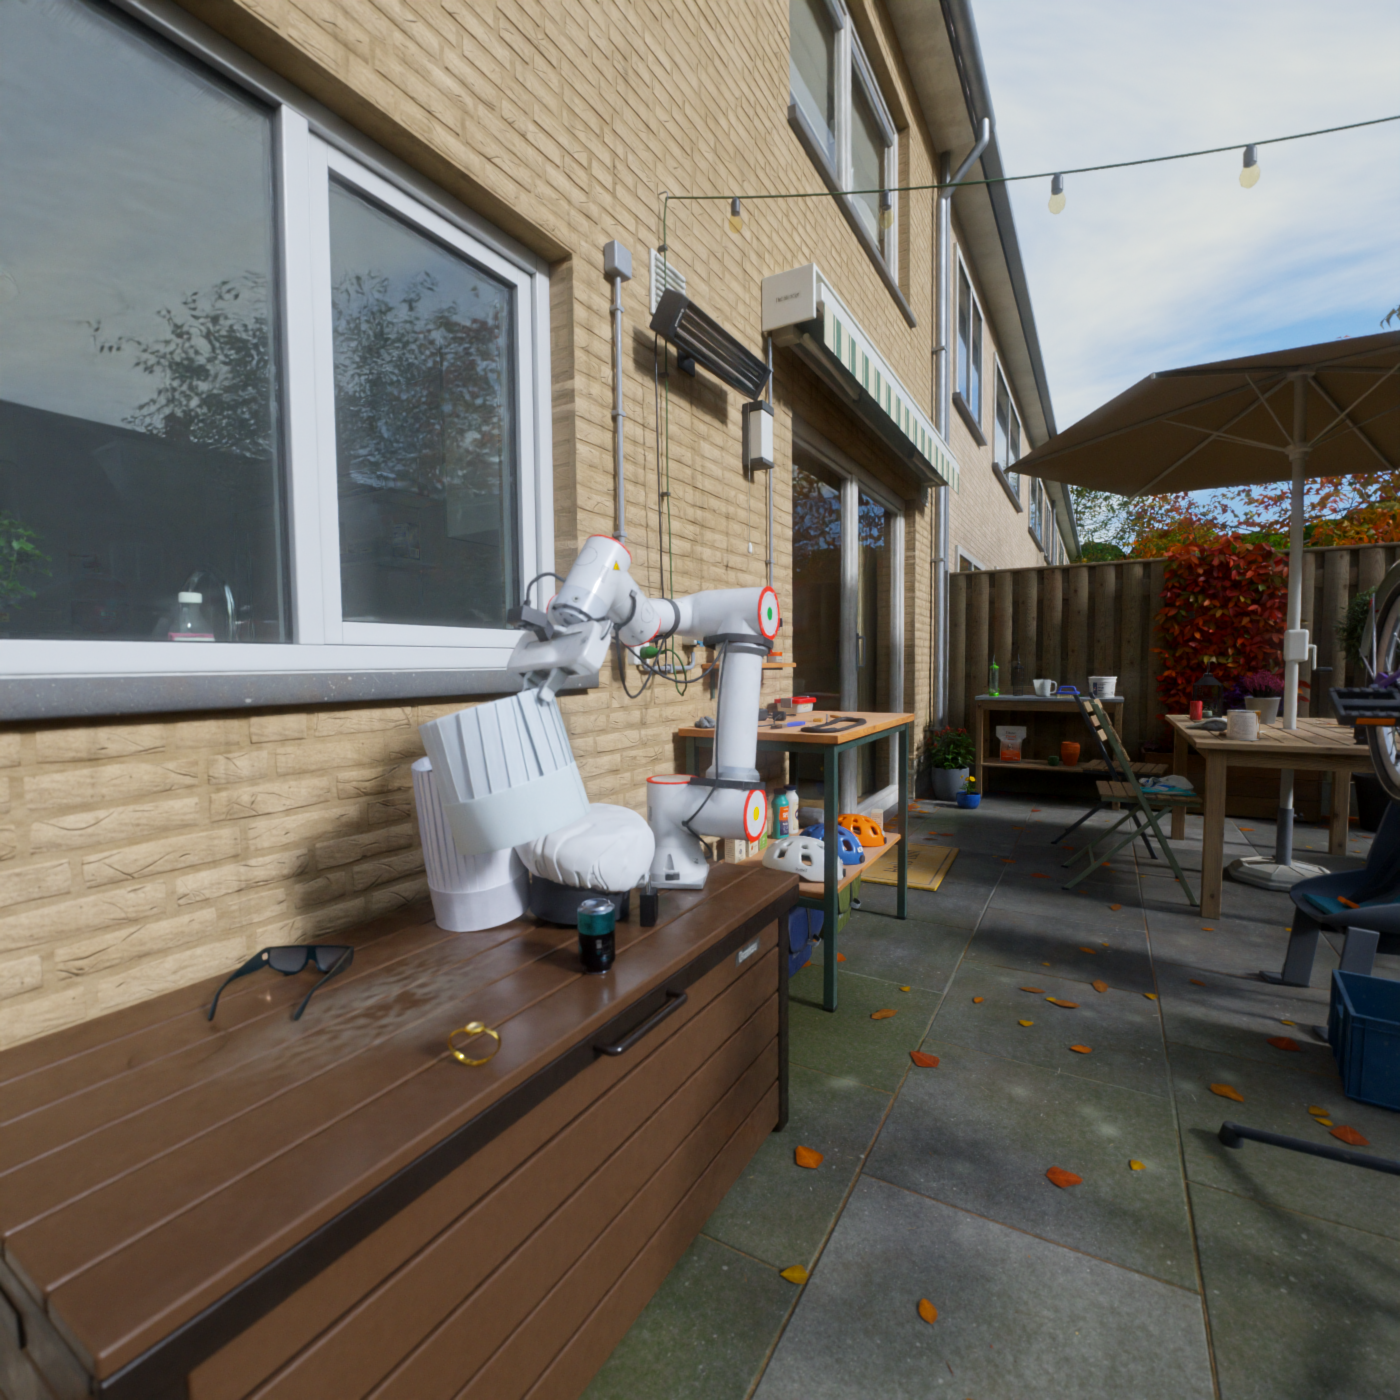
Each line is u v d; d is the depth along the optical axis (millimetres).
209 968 1117
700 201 2396
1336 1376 989
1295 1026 1966
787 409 3087
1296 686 3185
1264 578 4661
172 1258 543
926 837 4190
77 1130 696
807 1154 1482
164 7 1090
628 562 1092
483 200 1619
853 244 3835
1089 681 5071
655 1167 1112
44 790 933
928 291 5430
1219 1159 1445
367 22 1308
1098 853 3791
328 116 1334
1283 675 4644
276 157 1275
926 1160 1463
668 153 2222
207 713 1109
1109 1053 1854
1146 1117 1586
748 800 1387
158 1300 506
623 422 2050
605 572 1049
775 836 2778
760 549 2875
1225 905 2958
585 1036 916
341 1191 619
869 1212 1326
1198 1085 1703
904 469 4877
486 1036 881
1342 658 4267
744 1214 1325
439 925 1252
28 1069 804
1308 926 2178
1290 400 3350
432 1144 704
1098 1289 1148
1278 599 4628
